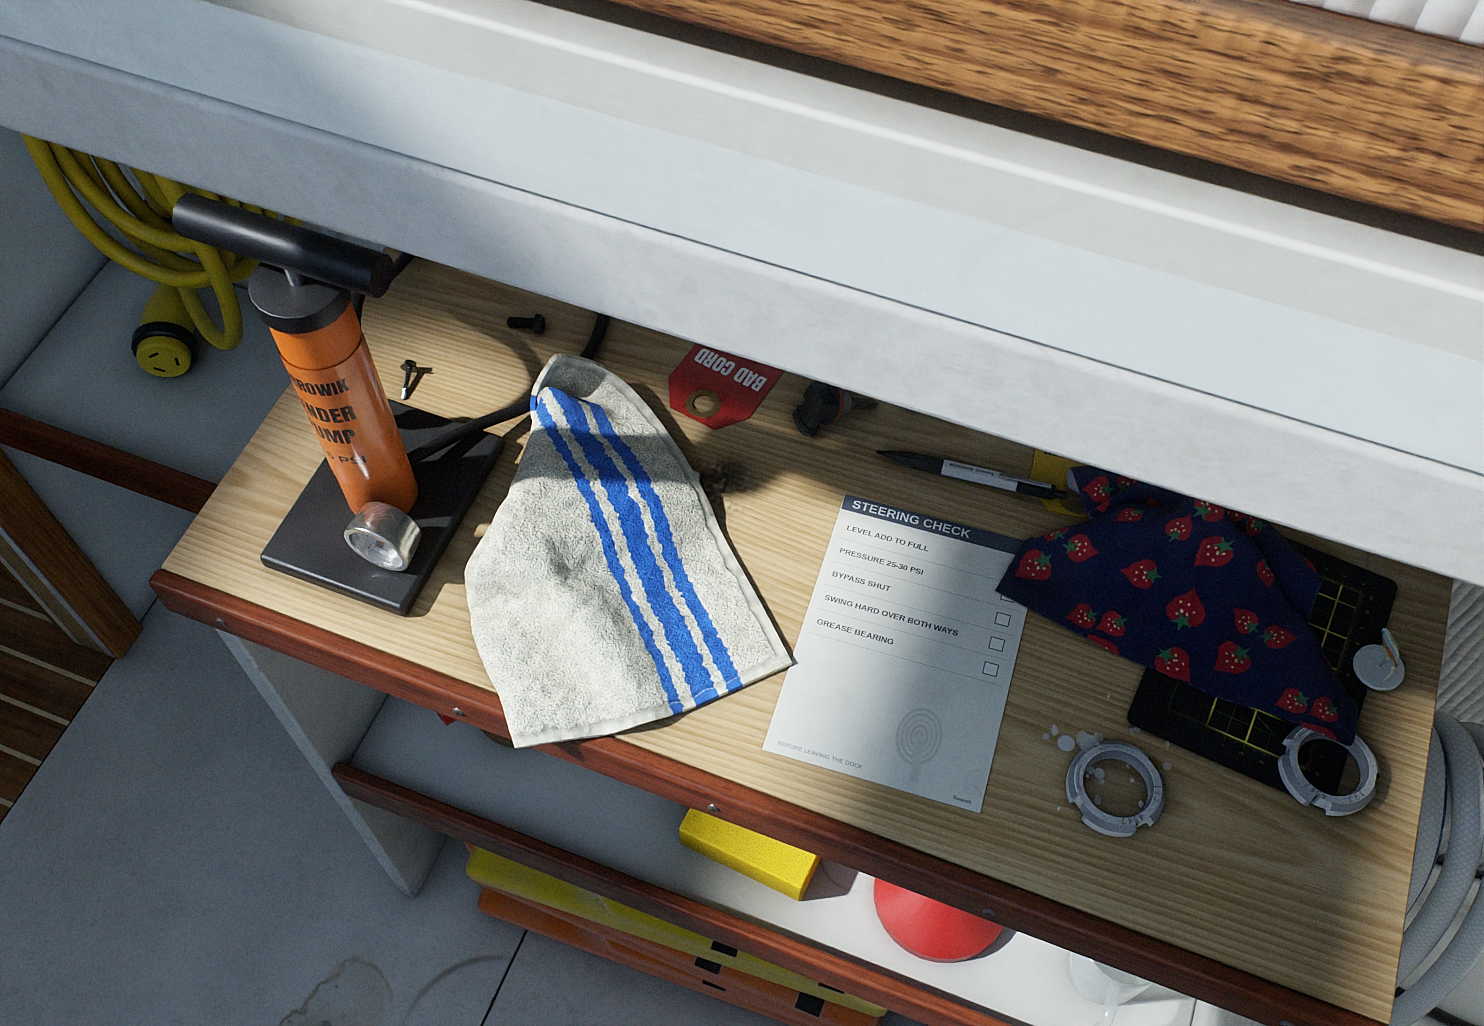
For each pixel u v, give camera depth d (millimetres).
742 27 341
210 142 455
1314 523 405
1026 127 346
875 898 1195
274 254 722
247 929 1550
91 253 1457
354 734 1264
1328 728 852
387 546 893
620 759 857
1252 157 317
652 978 1525
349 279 715
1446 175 304
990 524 946
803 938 1189
